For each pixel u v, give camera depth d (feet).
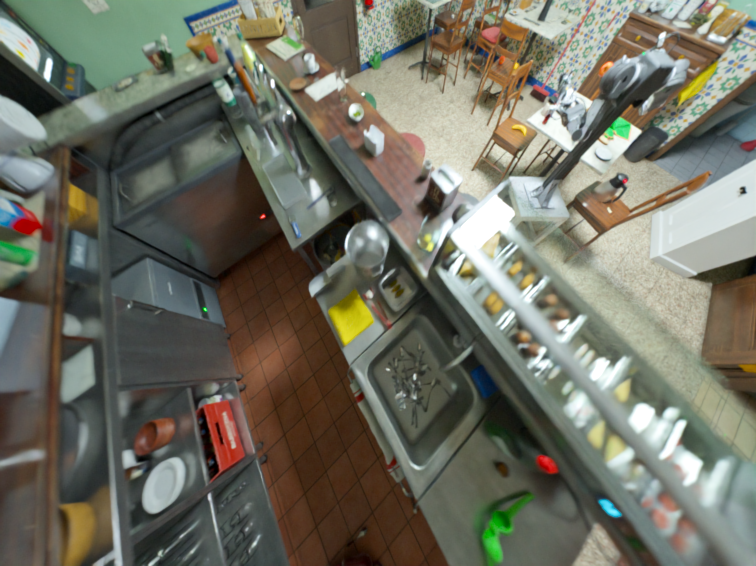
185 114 4.596
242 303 5.948
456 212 2.478
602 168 4.173
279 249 6.594
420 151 4.458
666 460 1.019
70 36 4.994
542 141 8.048
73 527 1.822
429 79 9.981
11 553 1.541
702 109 6.073
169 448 3.275
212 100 4.741
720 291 5.336
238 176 4.543
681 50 5.403
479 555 1.893
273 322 5.702
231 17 6.549
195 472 3.146
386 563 3.857
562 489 2.042
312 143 4.179
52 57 4.708
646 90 2.914
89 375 2.519
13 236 2.767
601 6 6.788
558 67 8.441
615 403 1.123
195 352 4.015
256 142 4.198
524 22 6.769
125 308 3.171
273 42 4.528
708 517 0.913
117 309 3.050
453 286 1.965
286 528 4.099
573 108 3.514
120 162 4.292
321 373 5.164
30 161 3.060
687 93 5.752
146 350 3.149
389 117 8.950
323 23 8.195
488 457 2.167
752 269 5.684
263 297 5.993
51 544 1.609
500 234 2.210
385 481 4.319
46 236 2.743
